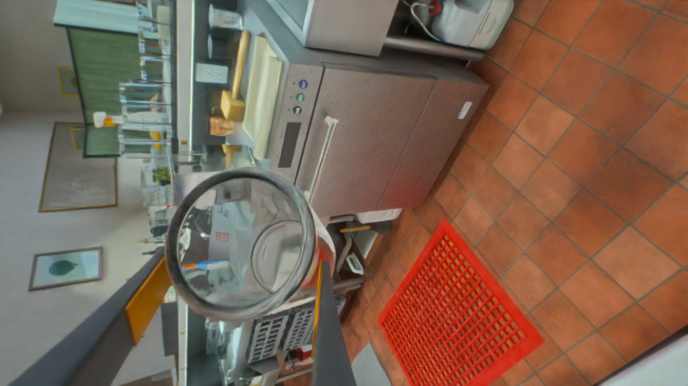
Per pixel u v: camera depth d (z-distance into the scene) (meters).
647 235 0.973
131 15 4.070
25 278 4.076
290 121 1.031
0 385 3.307
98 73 4.640
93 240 4.674
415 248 1.820
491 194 1.399
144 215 5.205
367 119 1.150
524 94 1.250
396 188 1.480
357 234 2.394
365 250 2.238
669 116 0.913
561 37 1.128
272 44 1.006
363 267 2.255
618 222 1.030
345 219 2.233
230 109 1.257
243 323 1.974
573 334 1.164
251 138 1.226
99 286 4.249
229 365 2.530
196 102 1.491
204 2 1.257
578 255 1.133
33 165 5.306
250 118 1.208
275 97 1.002
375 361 2.217
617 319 1.050
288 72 0.924
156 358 3.848
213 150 1.201
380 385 2.196
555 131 1.166
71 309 3.970
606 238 1.060
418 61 1.251
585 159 1.094
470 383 1.557
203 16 1.286
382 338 2.149
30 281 4.041
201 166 1.124
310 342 2.467
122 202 5.266
